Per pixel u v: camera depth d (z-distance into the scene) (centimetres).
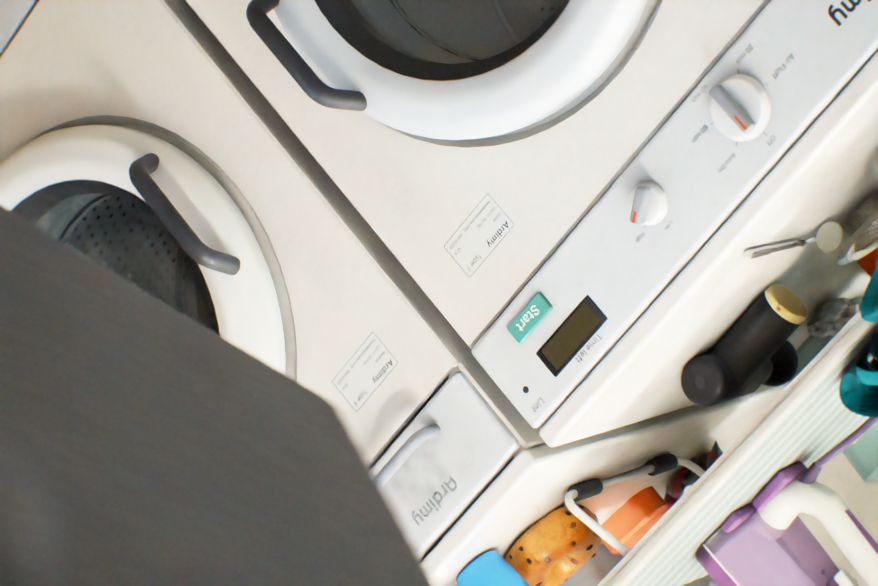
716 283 234.7
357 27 246.3
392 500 251.9
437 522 249.2
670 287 233.0
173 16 262.0
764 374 255.3
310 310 255.9
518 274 242.1
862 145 231.0
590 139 236.5
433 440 248.5
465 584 253.7
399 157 248.3
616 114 234.7
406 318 249.6
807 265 250.9
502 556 261.3
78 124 270.8
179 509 5.0
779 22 224.3
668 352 242.3
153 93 264.2
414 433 246.1
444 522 248.8
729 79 226.2
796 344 273.2
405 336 249.9
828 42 221.9
